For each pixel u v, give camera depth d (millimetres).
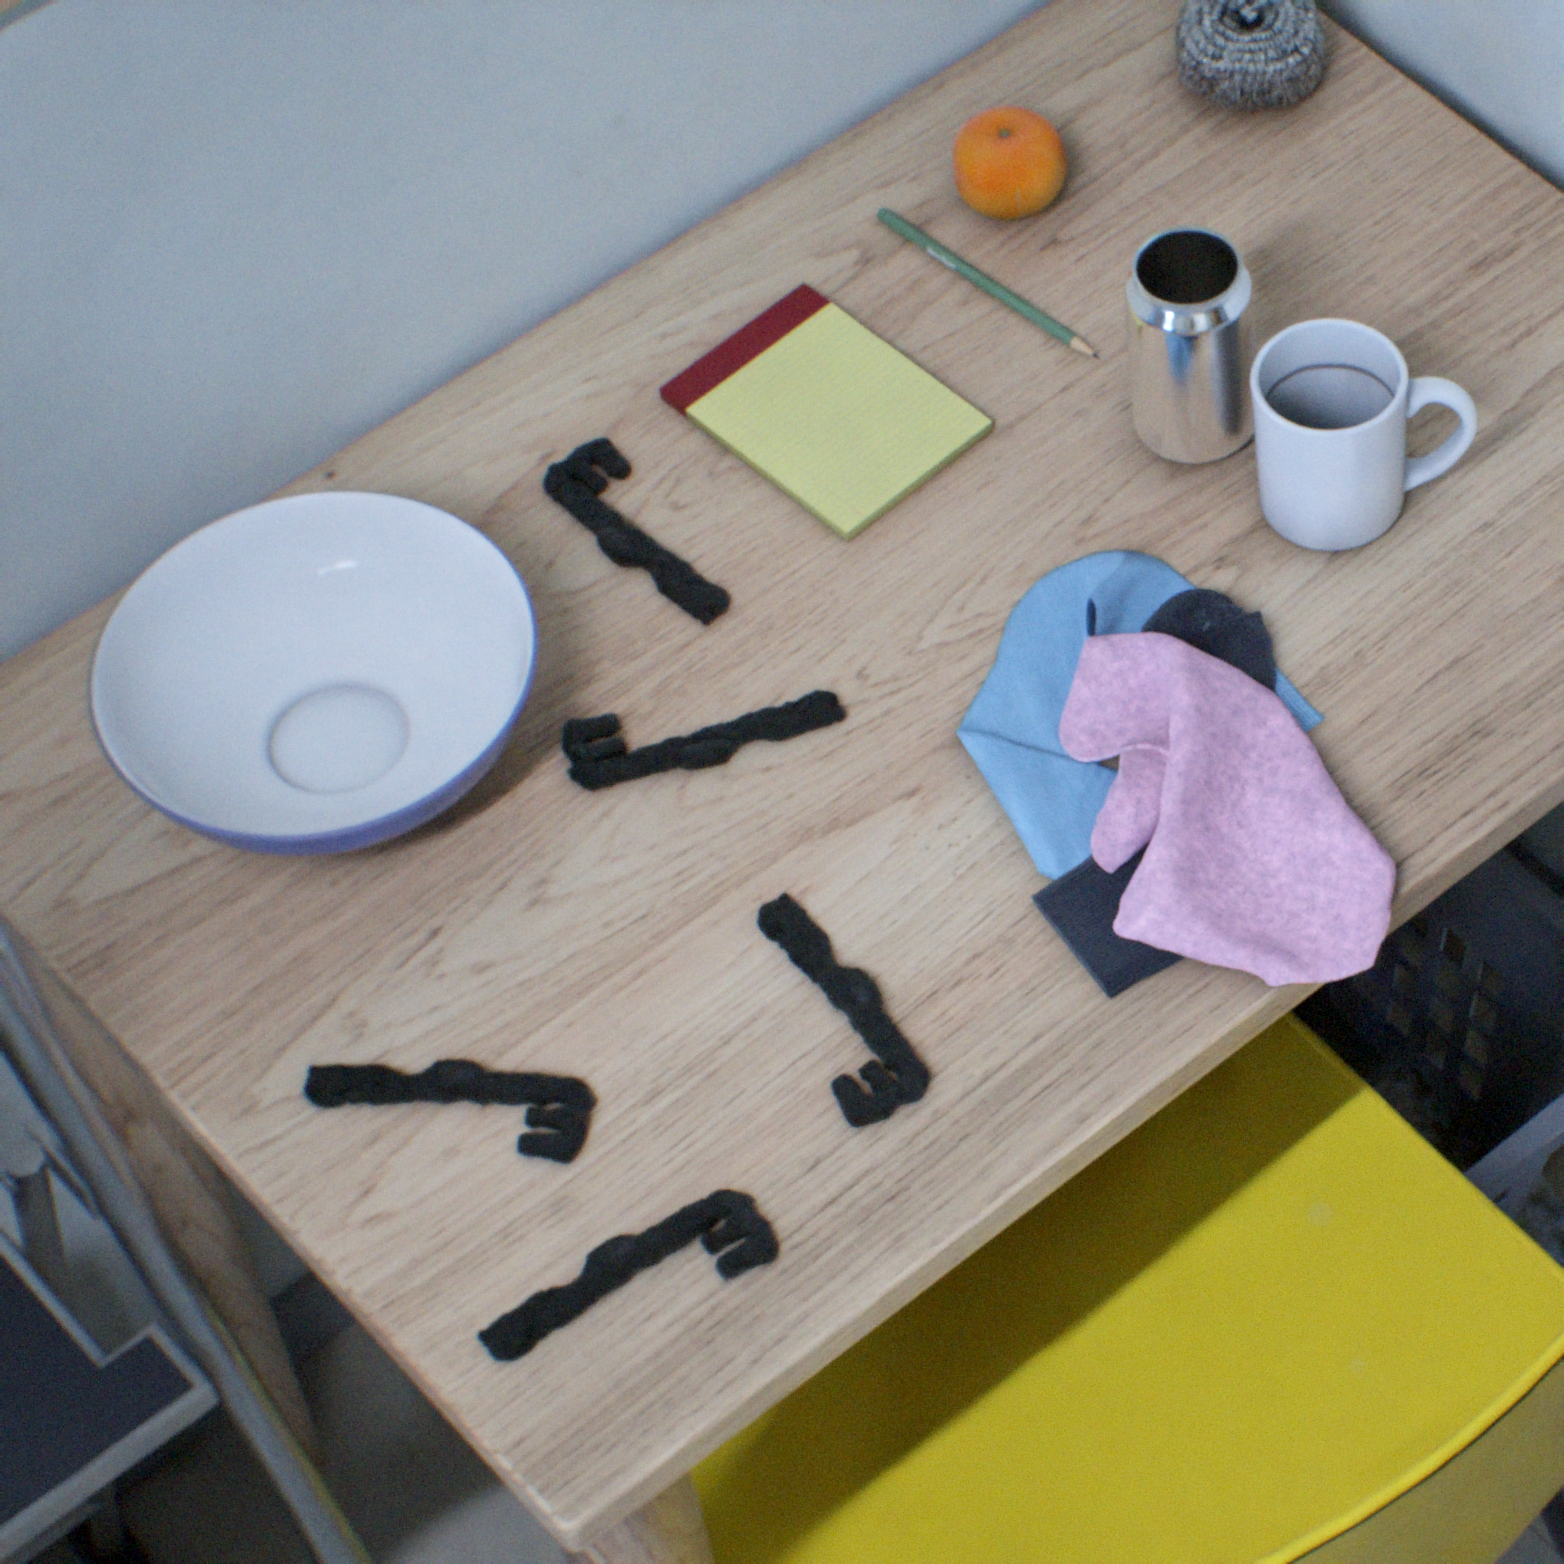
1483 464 2335
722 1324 2037
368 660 2249
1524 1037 2853
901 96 2509
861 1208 2072
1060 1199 2407
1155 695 2228
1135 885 2148
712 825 2206
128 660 2203
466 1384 2021
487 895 2184
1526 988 2826
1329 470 2245
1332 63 2516
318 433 2360
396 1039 2134
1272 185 2460
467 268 2363
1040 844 2178
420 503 2235
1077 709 2227
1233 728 2197
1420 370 2376
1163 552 2304
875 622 2281
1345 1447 2318
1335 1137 2409
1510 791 2208
